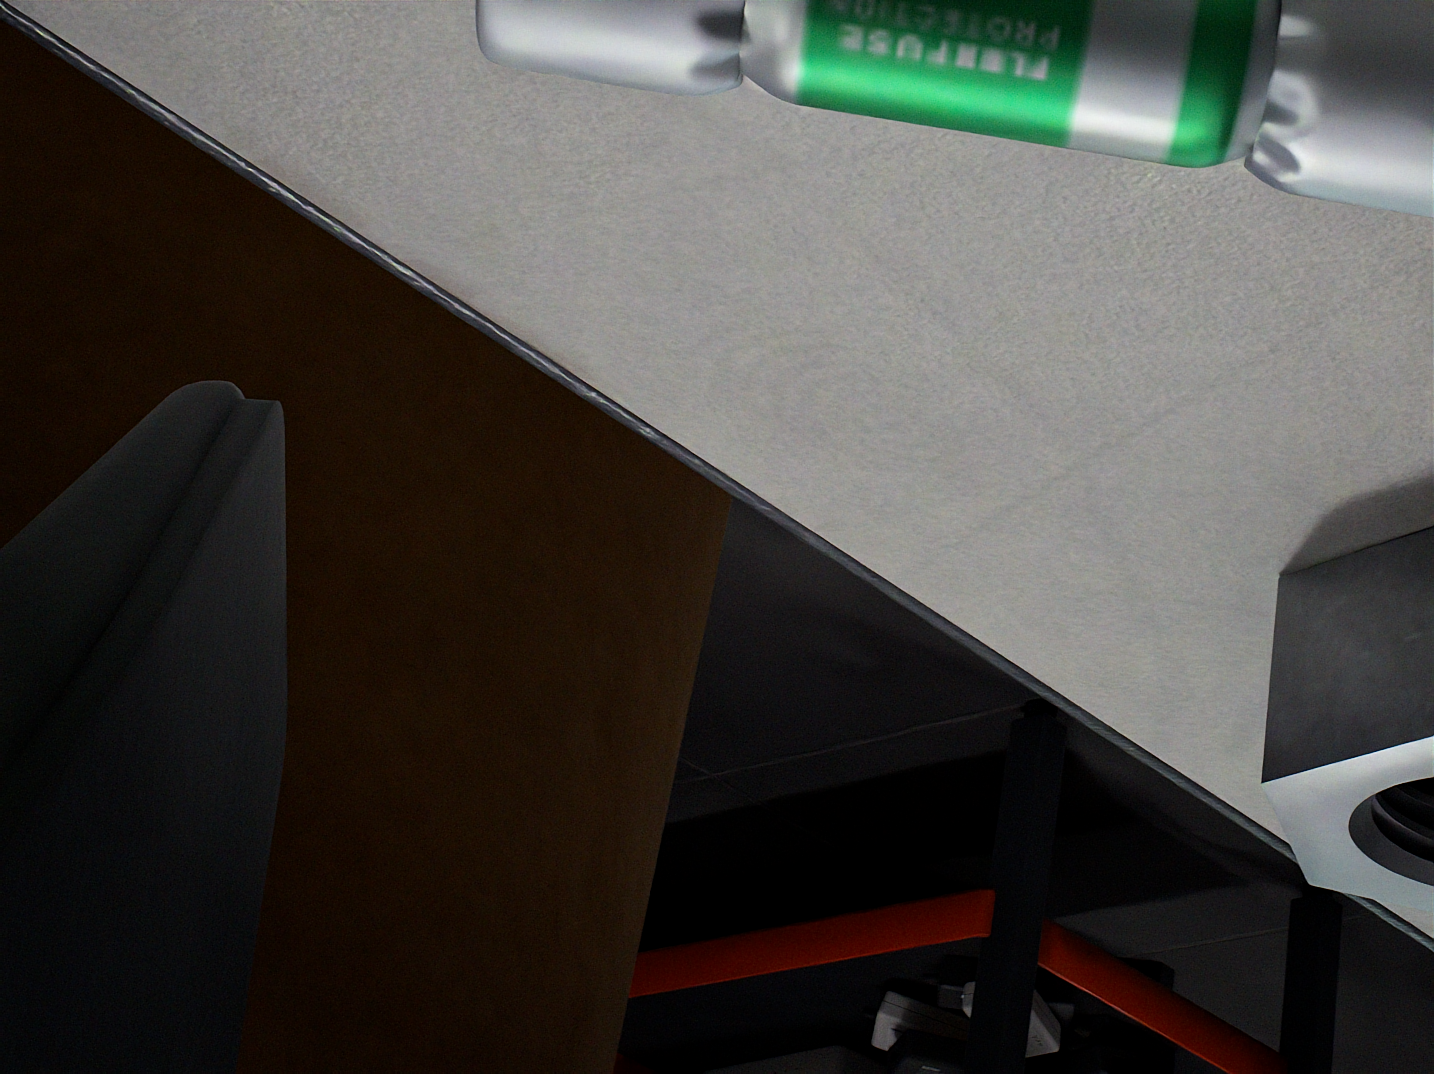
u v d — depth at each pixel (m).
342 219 0.194
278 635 0.087
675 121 0.181
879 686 2.343
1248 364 0.194
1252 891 2.577
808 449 0.211
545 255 0.195
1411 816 0.220
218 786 0.080
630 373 0.205
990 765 2.436
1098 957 2.307
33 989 0.065
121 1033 0.072
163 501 0.077
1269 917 2.618
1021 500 0.213
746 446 0.212
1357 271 0.184
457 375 0.756
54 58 0.706
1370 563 0.210
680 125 0.181
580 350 0.204
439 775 0.720
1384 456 0.202
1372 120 0.151
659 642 0.842
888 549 0.221
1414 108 0.151
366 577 0.713
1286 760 0.207
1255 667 0.229
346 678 0.700
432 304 0.754
